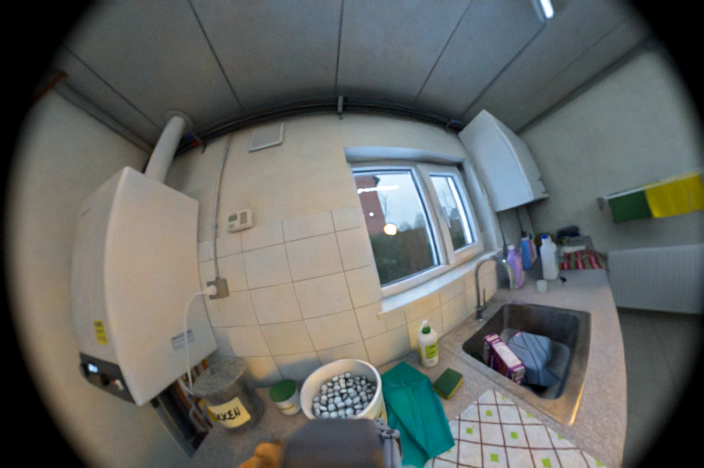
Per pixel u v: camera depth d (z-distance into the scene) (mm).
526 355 213
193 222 347
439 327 530
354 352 442
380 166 748
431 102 682
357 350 446
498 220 774
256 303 400
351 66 411
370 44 302
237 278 398
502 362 223
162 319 140
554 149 530
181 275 255
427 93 605
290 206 489
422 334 396
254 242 437
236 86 306
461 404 165
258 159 487
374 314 486
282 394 236
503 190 643
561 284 298
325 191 527
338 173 551
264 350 366
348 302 476
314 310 446
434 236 770
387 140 645
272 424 160
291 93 483
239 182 453
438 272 712
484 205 772
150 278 139
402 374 354
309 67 369
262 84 364
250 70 272
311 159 538
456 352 362
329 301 463
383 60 390
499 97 505
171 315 173
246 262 418
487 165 705
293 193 499
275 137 512
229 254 403
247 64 240
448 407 173
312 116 585
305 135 554
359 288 493
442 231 739
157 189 174
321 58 339
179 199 271
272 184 486
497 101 547
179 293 228
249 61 232
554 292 298
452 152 768
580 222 446
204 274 357
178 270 246
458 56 312
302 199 503
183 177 371
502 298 526
